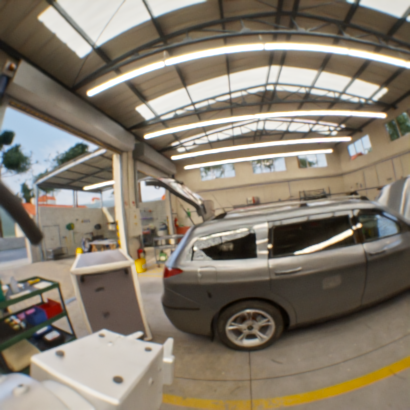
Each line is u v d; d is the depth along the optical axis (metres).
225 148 6.293
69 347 0.069
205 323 1.412
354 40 1.605
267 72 3.637
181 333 1.766
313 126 6.185
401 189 1.925
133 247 4.661
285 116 5.948
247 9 1.881
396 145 3.735
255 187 8.344
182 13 1.809
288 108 5.372
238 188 8.468
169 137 6.163
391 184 2.320
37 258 5.067
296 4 1.606
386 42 1.600
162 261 4.704
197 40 1.993
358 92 3.571
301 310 1.286
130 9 1.480
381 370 0.590
